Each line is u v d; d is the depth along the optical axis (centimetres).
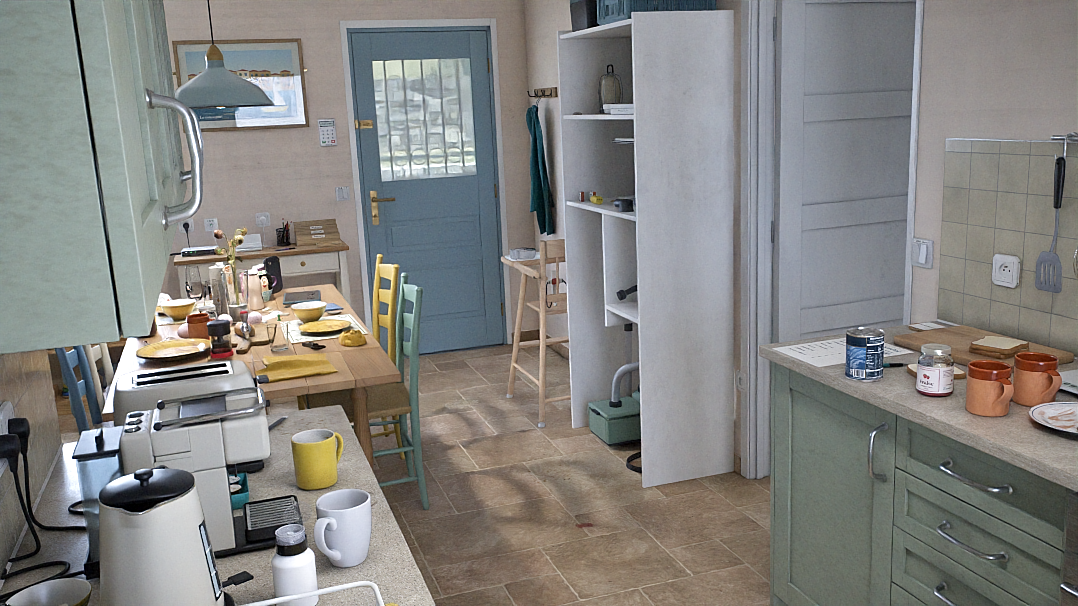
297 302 429.6
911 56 387.1
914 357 246.3
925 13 275.8
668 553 339.7
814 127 376.6
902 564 222.9
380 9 578.4
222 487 149.7
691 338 391.5
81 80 63.3
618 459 430.3
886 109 385.8
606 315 418.2
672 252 381.2
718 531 355.0
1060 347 242.9
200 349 346.5
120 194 65.5
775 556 276.7
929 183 281.7
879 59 381.8
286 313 405.7
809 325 391.8
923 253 285.3
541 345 479.6
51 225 64.3
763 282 383.9
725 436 406.0
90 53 63.3
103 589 123.9
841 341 264.7
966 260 269.8
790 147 372.7
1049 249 242.7
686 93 370.2
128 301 66.9
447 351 632.7
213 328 336.4
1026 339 252.8
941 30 270.7
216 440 148.0
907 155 395.6
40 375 195.4
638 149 368.0
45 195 63.8
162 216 100.4
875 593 233.9
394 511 385.8
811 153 378.4
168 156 134.9
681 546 344.8
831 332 398.3
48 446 195.2
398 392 394.7
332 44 573.1
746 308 386.6
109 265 66.4
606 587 318.0
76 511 171.9
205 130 557.1
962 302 273.1
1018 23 245.4
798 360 248.3
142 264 68.6
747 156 373.1
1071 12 230.5
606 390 475.8
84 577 148.1
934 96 276.0
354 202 594.9
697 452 402.9
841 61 375.5
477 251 627.2
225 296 402.1
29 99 62.5
